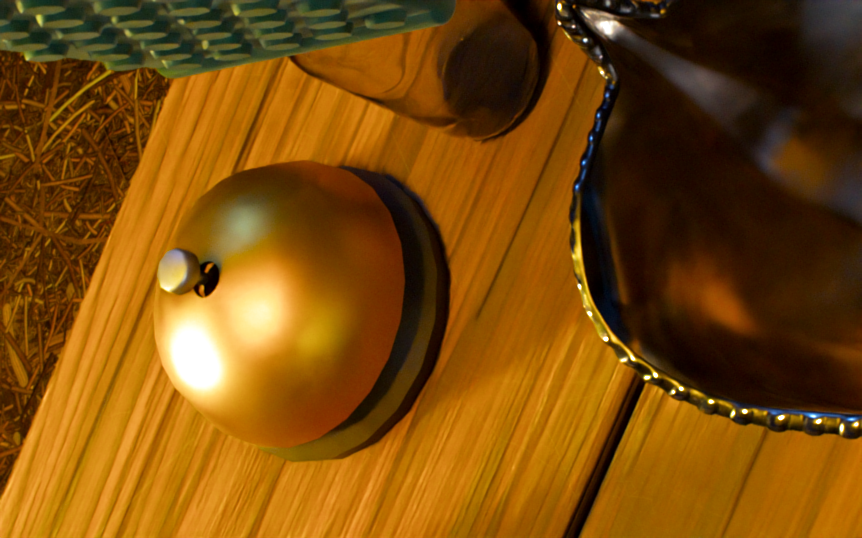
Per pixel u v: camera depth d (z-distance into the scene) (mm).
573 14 344
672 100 358
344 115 538
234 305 479
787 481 424
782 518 423
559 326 474
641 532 446
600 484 465
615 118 347
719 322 358
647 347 337
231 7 113
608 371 461
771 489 426
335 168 503
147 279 578
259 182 495
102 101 2083
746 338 362
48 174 2117
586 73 485
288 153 549
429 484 490
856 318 376
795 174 372
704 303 357
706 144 362
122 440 570
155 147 588
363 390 485
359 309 478
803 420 320
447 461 488
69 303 2046
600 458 461
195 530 542
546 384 473
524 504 469
